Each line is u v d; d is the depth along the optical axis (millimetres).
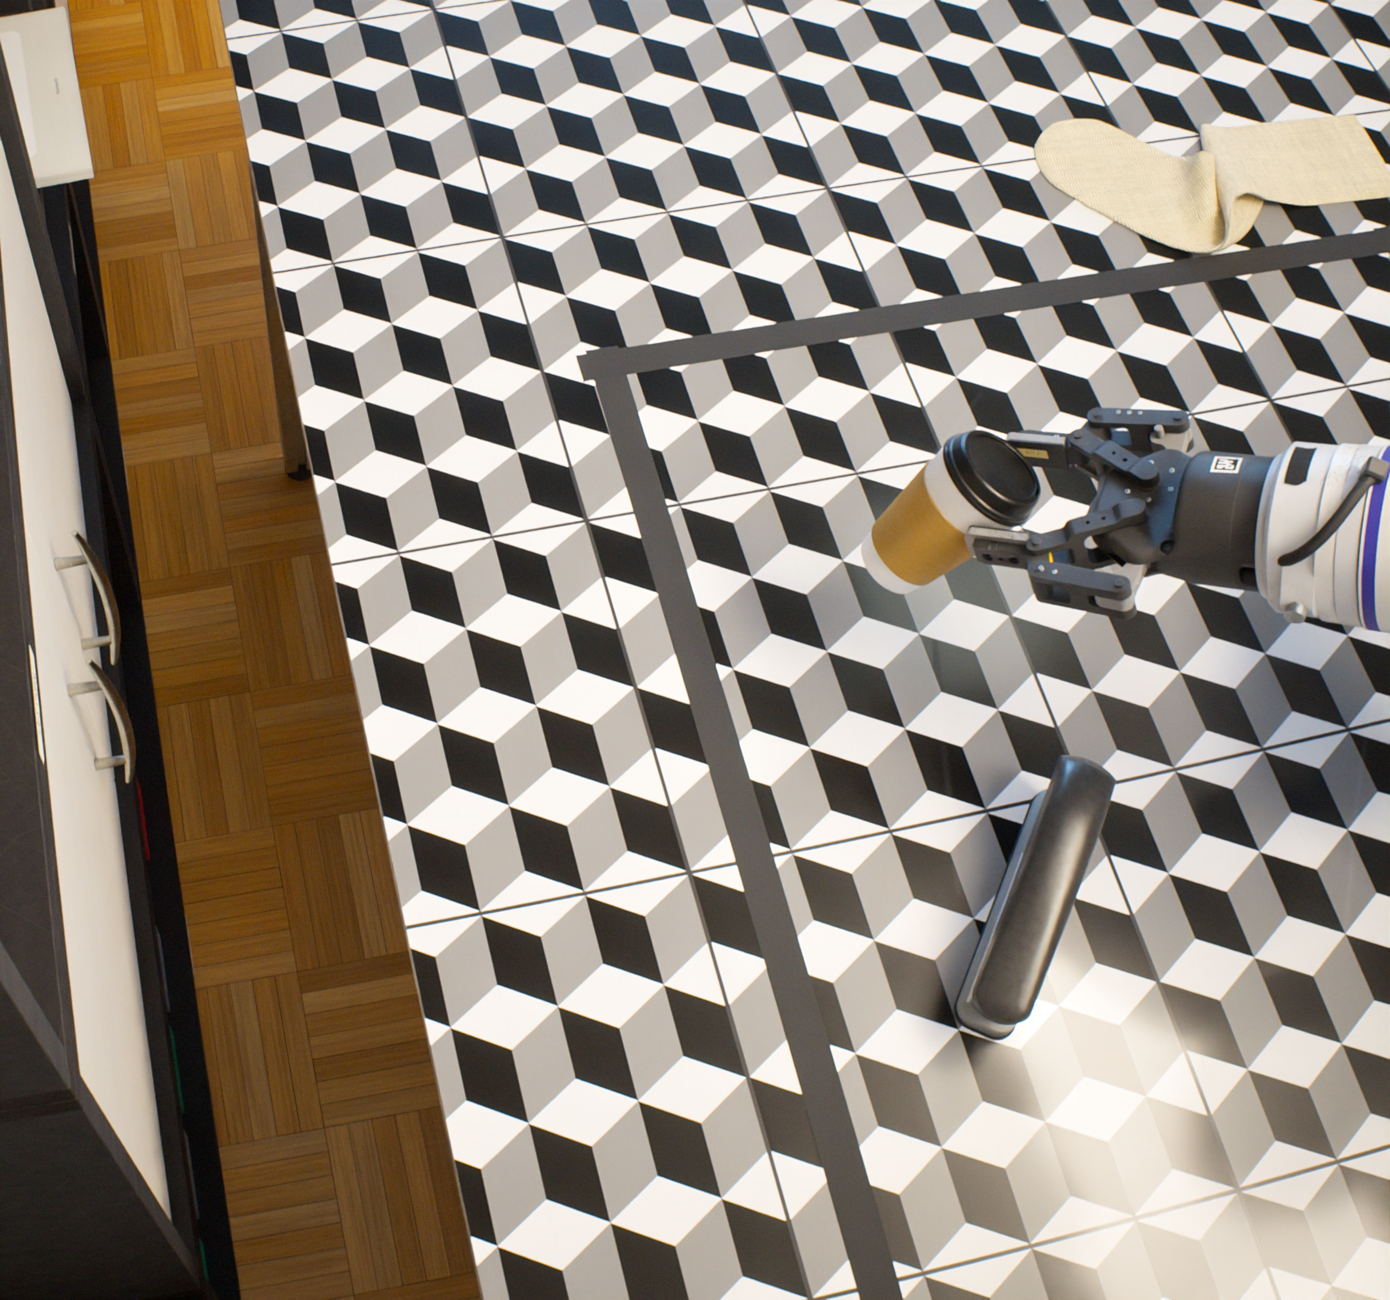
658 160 1461
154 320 2301
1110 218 1422
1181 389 1331
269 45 1539
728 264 1400
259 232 1796
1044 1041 1065
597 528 1270
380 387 1339
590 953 1102
